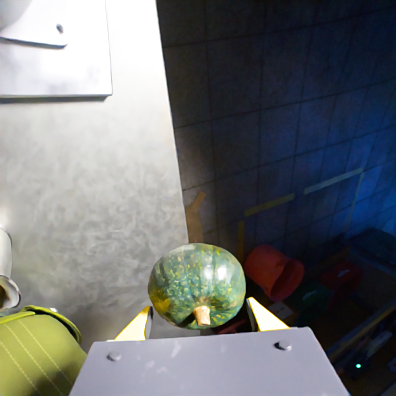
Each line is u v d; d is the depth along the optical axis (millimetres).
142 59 198
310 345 117
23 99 178
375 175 1990
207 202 1366
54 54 164
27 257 252
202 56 928
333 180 1757
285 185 1560
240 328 2326
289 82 1158
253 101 1136
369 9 1135
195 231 1438
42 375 200
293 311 1892
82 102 198
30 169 209
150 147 247
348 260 2348
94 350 136
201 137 1134
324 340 2148
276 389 99
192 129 1093
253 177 1408
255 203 1531
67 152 215
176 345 131
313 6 1007
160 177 271
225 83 1030
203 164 1222
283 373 105
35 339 222
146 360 124
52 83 173
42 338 228
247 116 1170
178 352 127
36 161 207
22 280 263
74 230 261
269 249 1716
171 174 275
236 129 1187
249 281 1966
